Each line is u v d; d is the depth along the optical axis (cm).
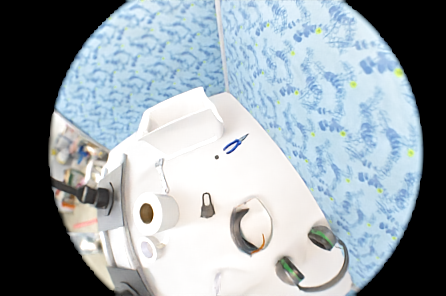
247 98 50.9
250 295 15.2
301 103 23.6
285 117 32.4
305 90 20.2
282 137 39.2
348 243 15.6
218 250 25.9
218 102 64.4
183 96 39.0
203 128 39.1
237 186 37.4
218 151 45.3
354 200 15.4
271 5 9.2
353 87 9.5
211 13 22.2
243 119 54.7
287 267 16.4
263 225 29.9
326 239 17.1
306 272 17.6
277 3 7.8
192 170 41.3
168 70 40.1
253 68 33.4
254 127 51.4
